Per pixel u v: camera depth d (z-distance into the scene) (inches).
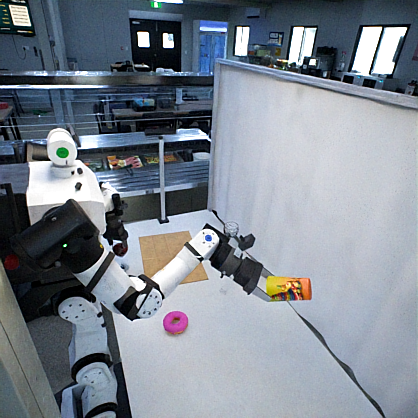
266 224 55.79
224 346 44.63
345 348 42.14
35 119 250.24
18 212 27.69
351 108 34.58
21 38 242.76
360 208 36.17
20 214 27.86
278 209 51.79
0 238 28.46
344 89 33.70
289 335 46.83
